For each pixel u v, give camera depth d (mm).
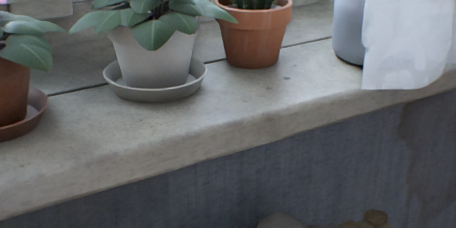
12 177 493
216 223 825
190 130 566
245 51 688
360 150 920
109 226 738
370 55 507
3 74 521
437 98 968
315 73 690
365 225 808
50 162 513
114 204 730
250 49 686
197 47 766
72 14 744
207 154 577
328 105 635
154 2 587
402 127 950
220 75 684
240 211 839
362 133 908
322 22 859
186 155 565
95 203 716
